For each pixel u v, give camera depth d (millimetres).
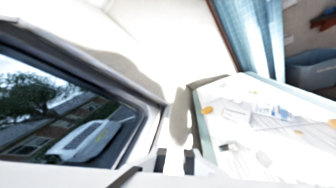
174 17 600
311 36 722
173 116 468
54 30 266
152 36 693
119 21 630
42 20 257
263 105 392
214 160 338
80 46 300
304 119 302
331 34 706
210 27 634
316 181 205
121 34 589
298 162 238
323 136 252
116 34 538
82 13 414
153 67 659
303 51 812
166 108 426
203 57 805
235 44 712
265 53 618
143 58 622
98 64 281
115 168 203
